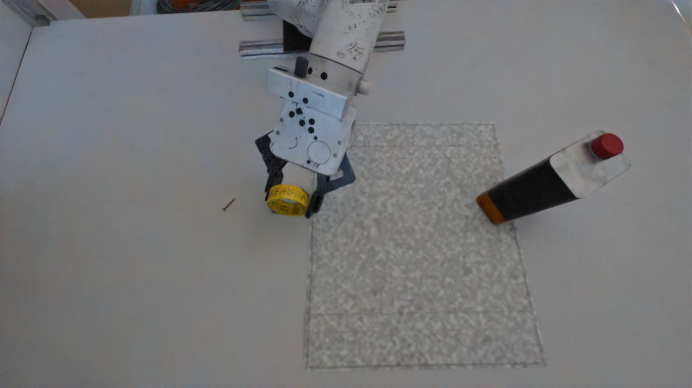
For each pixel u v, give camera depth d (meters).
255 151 0.606
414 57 0.691
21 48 0.676
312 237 0.545
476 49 0.702
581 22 0.734
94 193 0.572
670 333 0.503
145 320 0.499
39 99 0.640
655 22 0.738
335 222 0.555
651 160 0.611
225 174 0.588
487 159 0.602
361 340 0.490
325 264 0.529
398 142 0.612
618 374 0.482
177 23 0.716
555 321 0.507
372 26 0.339
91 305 0.506
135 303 0.508
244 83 0.661
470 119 0.638
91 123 0.622
